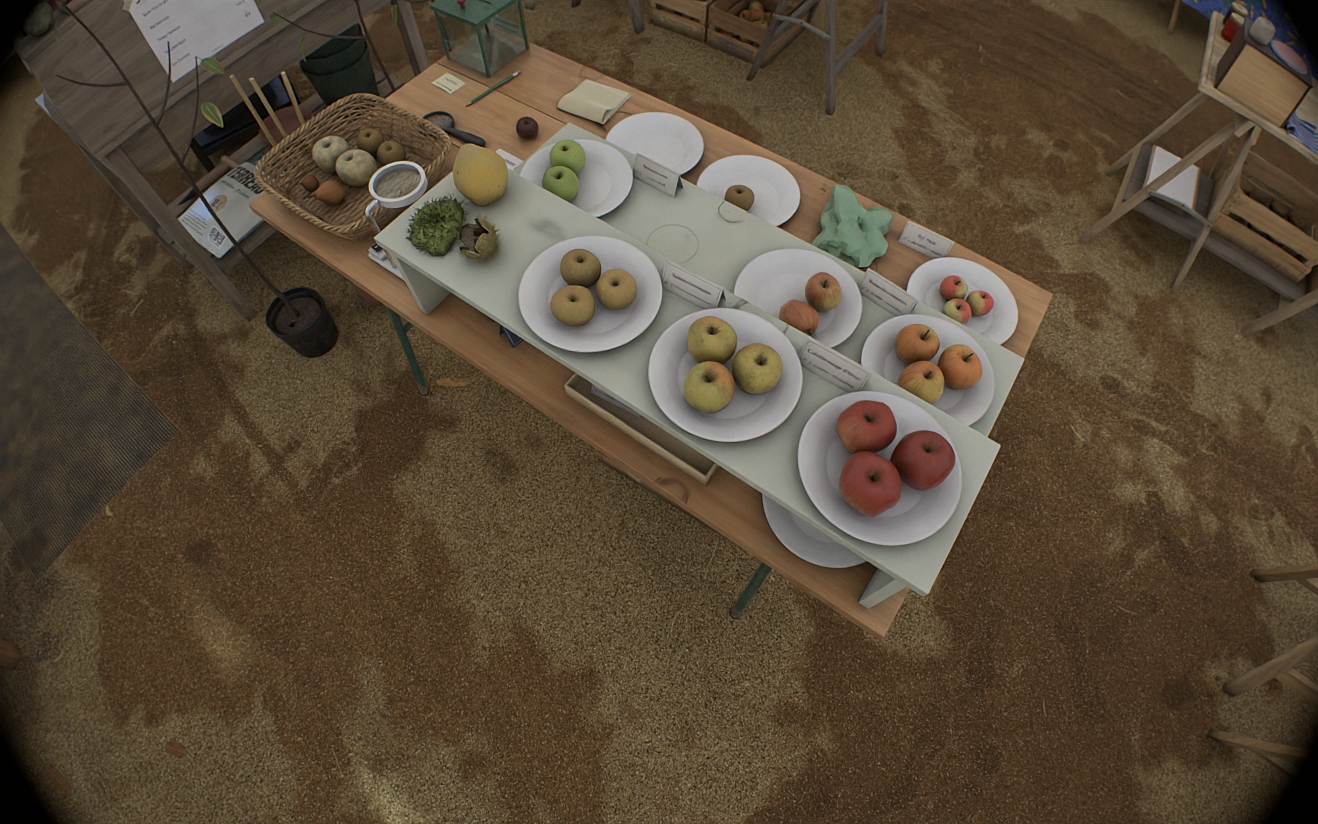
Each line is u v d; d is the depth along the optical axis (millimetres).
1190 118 2705
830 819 1465
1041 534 1793
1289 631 1635
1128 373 2047
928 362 983
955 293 1203
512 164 1401
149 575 1713
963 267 1260
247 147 2209
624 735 1555
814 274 1058
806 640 1662
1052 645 1648
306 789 1476
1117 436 1938
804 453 852
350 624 1669
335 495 1838
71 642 1612
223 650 1626
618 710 1582
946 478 840
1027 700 1584
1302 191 1968
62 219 2375
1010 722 1560
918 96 2686
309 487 1848
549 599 1708
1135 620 1673
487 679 1613
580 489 1852
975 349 1048
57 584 1687
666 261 965
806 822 1462
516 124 1419
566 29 2888
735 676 1621
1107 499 1841
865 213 1270
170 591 1694
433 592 1713
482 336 1193
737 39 2848
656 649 1651
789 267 1138
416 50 2100
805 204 1352
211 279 1908
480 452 1905
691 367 932
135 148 1506
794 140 2537
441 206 1041
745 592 1515
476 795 1485
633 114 1482
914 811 1469
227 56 1564
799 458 846
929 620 1685
